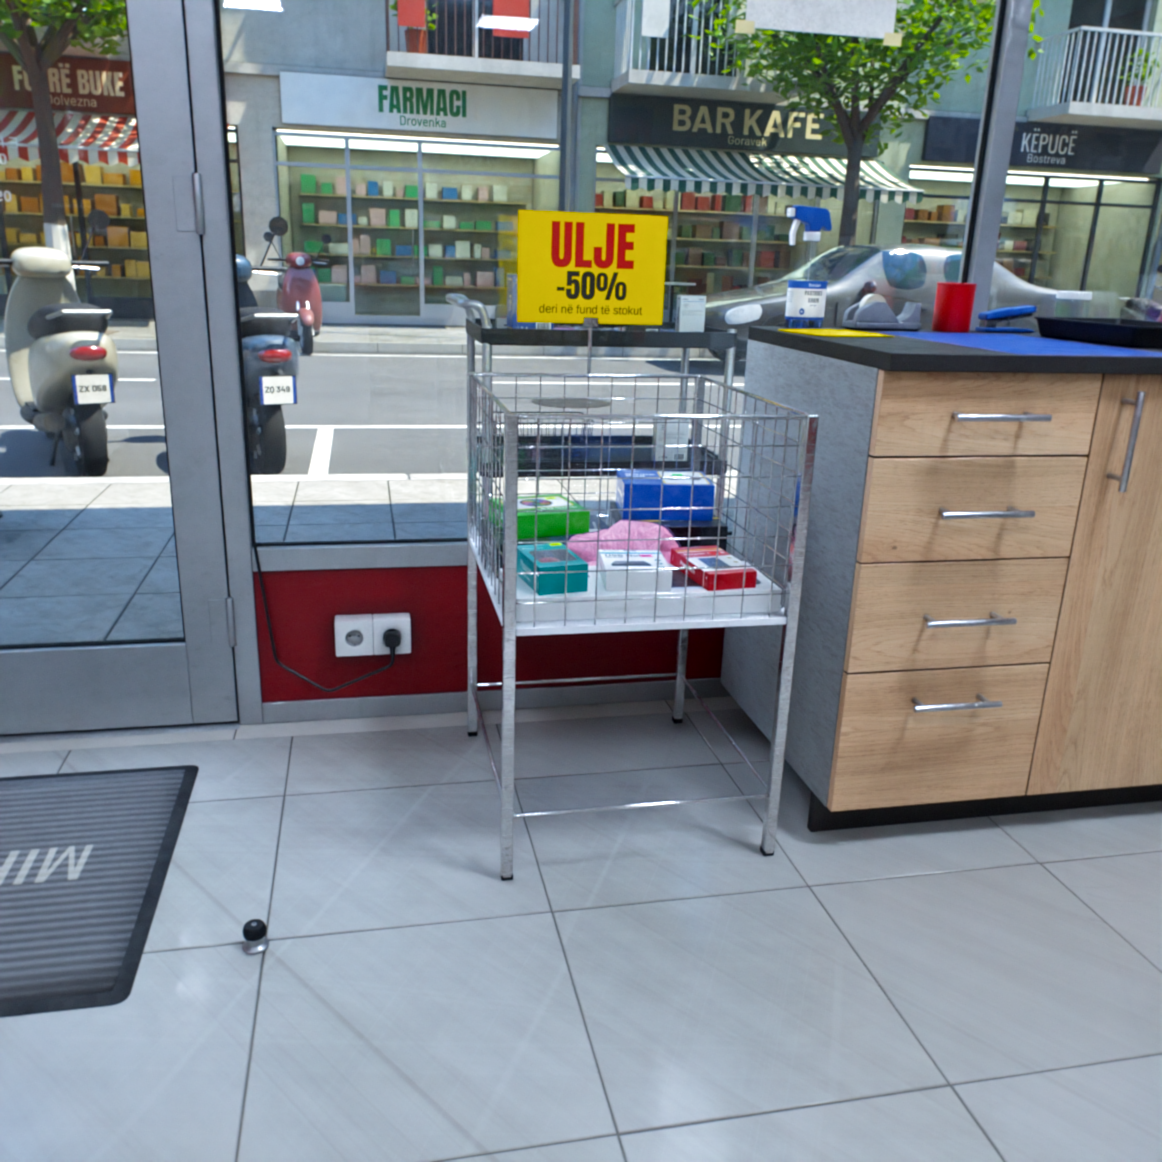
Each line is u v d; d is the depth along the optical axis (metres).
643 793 2.054
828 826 1.936
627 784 2.087
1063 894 1.765
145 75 1.870
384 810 1.959
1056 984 1.540
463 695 2.377
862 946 1.613
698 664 2.487
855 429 1.704
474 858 1.812
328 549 2.207
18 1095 1.278
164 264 1.971
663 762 2.183
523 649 2.380
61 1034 1.378
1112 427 1.723
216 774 2.071
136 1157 1.196
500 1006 1.457
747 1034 1.420
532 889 1.729
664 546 1.902
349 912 1.653
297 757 2.151
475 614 2.184
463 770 2.120
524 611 1.643
